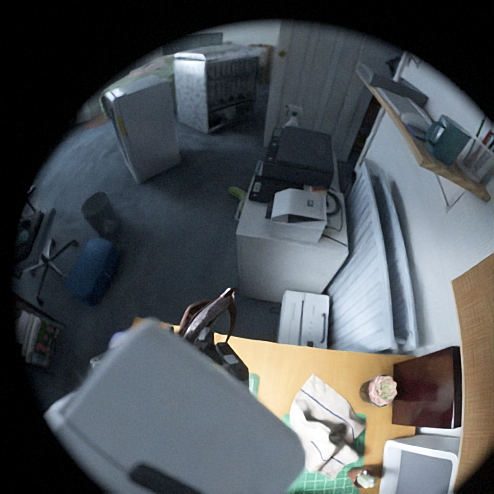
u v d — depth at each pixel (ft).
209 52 4.244
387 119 3.164
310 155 3.102
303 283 3.583
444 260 1.879
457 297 1.096
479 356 0.847
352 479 1.287
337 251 2.745
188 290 4.444
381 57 3.564
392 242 2.552
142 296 4.239
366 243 2.685
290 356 1.806
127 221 4.963
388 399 1.512
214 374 0.178
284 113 5.681
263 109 8.412
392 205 2.584
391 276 2.455
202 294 4.451
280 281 3.609
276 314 4.487
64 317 3.699
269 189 2.975
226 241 5.049
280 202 2.456
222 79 5.332
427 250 2.174
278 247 2.811
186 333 0.747
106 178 5.584
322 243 2.764
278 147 3.231
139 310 4.109
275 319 4.441
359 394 1.727
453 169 1.249
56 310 3.710
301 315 3.371
